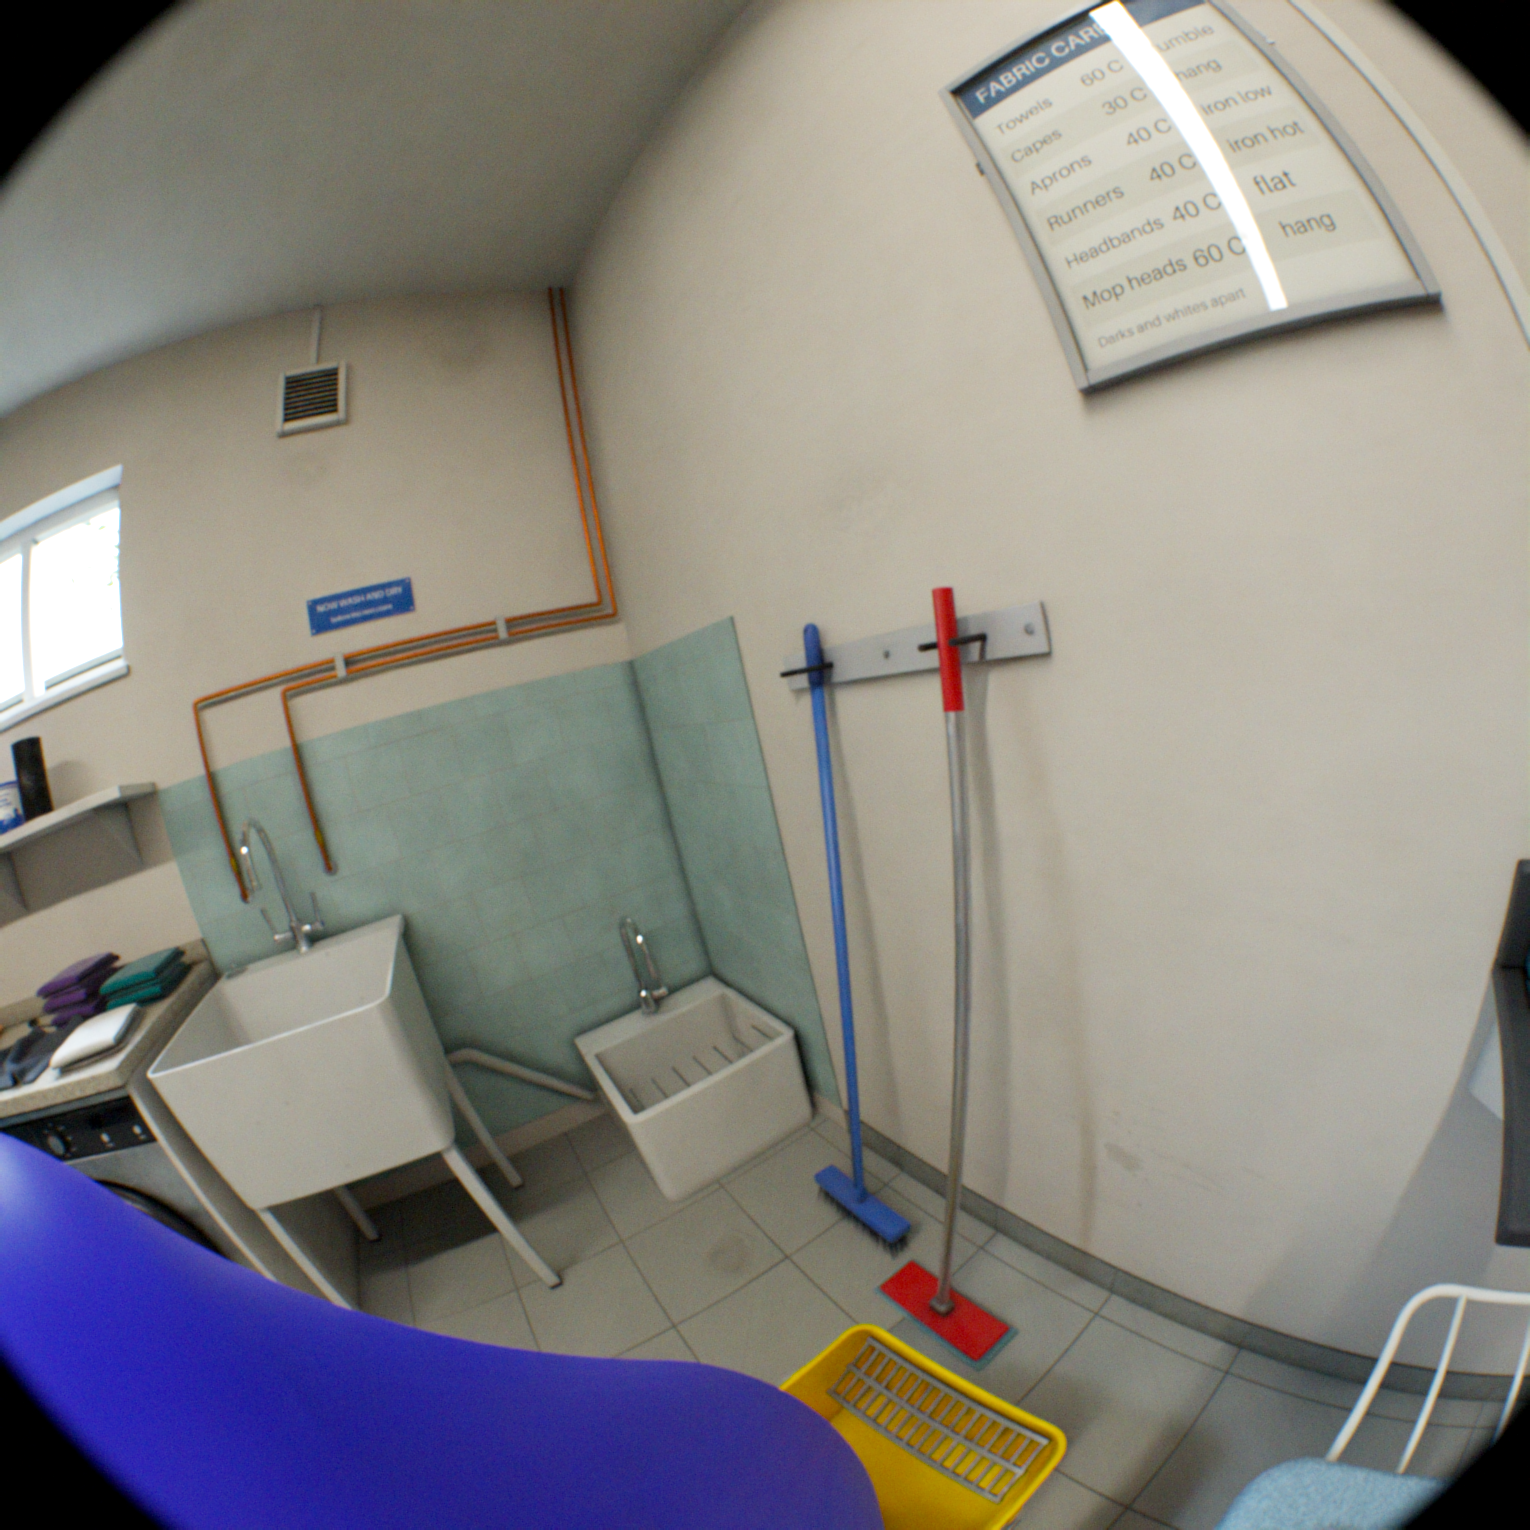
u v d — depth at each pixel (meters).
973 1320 0.717
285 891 1.048
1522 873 0.200
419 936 1.303
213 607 0.958
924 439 0.653
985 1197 0.953
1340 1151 0.368
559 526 1.501
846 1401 0.526
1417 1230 0.243
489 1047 1.400
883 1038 1.109
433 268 1.070
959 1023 0.693
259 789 1.058
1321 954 0.404
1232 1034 0.501
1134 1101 0.631
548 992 1.507
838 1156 1.284
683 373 1.037
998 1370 0.609
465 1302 0.856
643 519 1.358
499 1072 1.411
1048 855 0.685
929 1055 0.996
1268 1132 0.457
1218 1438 0.287
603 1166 1.357
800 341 0.758
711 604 1.196
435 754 1.332
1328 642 0.355
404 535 1.252
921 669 0.762
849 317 0.668
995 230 0.452
